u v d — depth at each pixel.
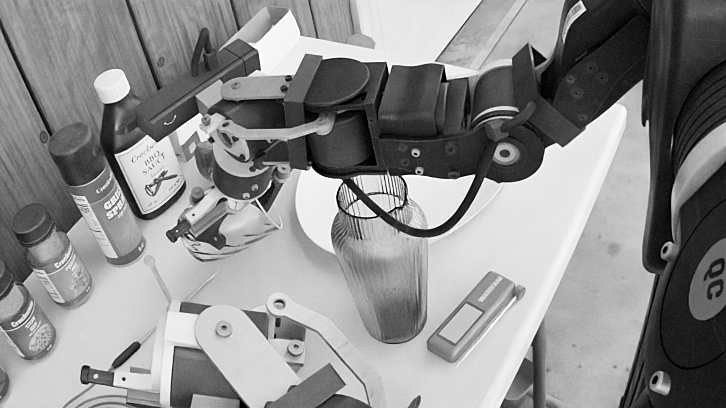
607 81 0.499
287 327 0.787
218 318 0.356
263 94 0.596
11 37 0.853
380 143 0.568
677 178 0.284
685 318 0.240
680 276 0.256
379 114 0.560
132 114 0.867
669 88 0.303
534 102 0.522
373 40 1.491
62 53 0.937
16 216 0.795
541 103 0.521
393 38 2.059
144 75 1.091
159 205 0.949
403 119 0.556
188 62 1.171
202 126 0.603
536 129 0.541
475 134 0.544
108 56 1.015
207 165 0.916
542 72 0.579
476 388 0.723
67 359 0.813
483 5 2.579
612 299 1.647
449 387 0.728
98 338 0.830
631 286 1.663
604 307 1.635
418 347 0.767
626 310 1.619
